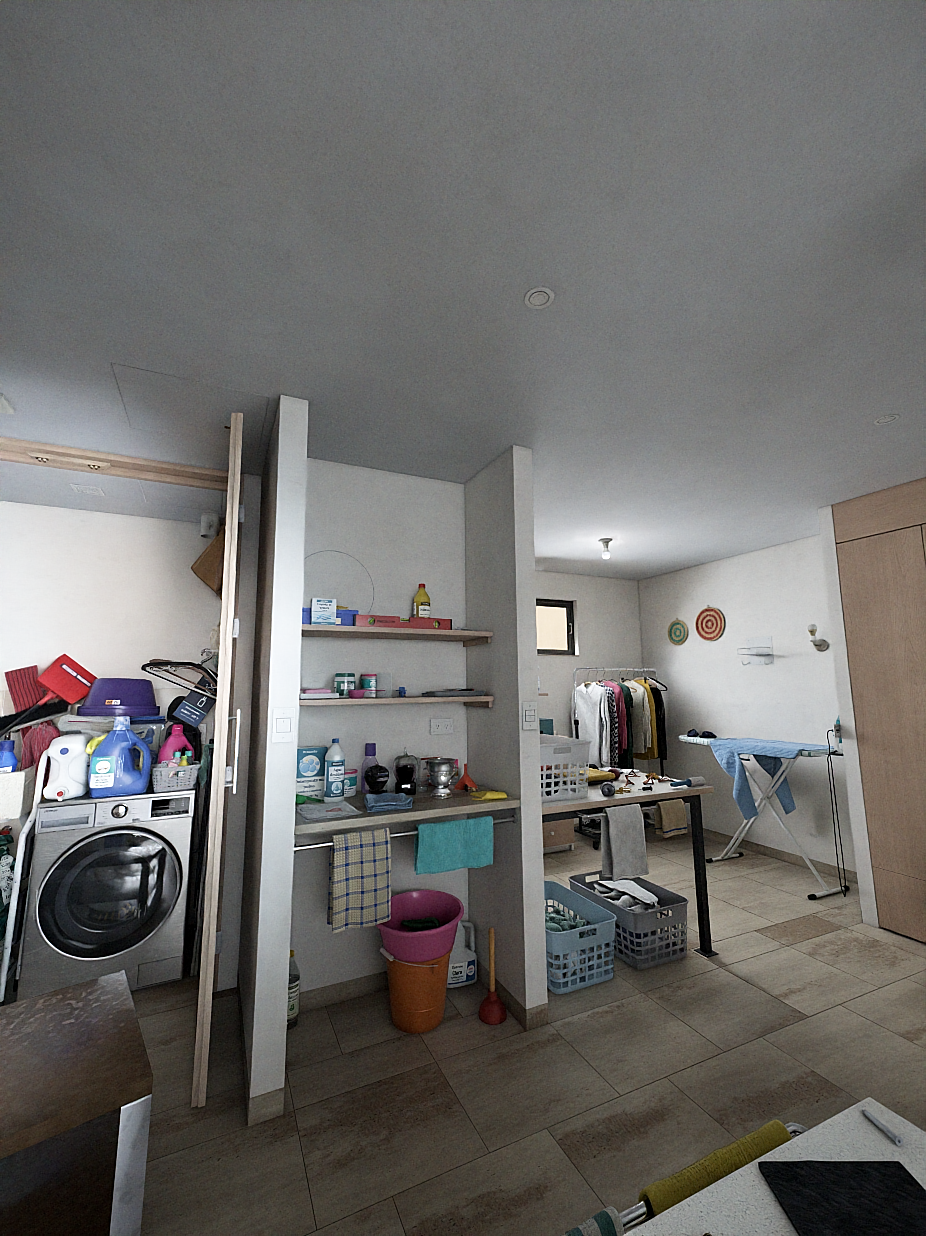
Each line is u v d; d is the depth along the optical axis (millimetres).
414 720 2592
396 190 1182
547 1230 1343
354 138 1072
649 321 1610
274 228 1277
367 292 1480
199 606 3295
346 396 2002
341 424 2214
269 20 890
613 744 4538
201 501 2967
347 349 1726
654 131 1066
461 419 2181
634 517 3480
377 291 1477
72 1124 1163
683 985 2397
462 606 2782
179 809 2528
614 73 967
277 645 1871
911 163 1145
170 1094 1798
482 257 1364
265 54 935
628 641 5417
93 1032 1418
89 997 1577
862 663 3084
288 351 1735
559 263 1387
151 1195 1451
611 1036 2055
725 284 1468
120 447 2415
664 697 5175
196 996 2354
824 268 1421
